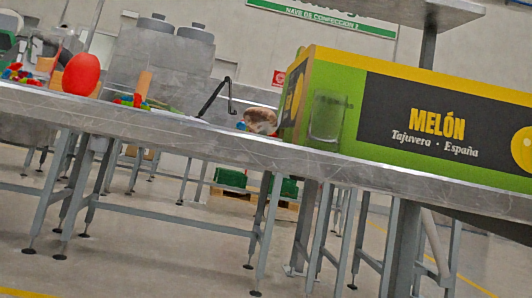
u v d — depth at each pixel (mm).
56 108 586
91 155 2956
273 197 3046
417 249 3662
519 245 8854
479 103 723
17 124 5278
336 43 9713
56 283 2439
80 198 2895
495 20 10315
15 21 1090
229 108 1160
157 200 5447
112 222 3968
